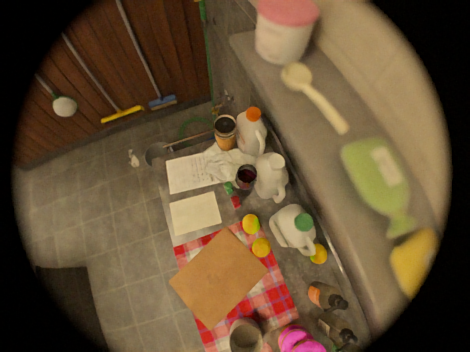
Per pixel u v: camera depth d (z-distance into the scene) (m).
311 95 0.309
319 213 0.646
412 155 0.272
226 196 0.748
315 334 0.572
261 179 0.612
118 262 1.431
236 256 0.660
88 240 1.489
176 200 0.745
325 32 0.350
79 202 1.607
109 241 1.489
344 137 0.300
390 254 0.235
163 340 1.233
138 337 1.235
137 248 1.472
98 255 1.447
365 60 0.294
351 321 0.580
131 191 1.642
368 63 0.290
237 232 0.699
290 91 0.334
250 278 0.638
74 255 1.442
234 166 0.717
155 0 0.999
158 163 0.802
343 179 0.274
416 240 0.211
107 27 1.022
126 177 1.689
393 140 0.299
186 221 0.715
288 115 0.316
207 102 1.973
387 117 0.295
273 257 0.666
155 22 1.120
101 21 0.972
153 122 1.898
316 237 0.689
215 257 0.665
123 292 1.351
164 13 1.091
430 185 0.252
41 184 1.671
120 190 1.645
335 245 0.605
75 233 1.508
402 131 0.277
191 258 0.667
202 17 0.934
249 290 0.625
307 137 0.300
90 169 1.722
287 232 0.541
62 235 1.499
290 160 0.727
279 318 0.594
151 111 1.802
